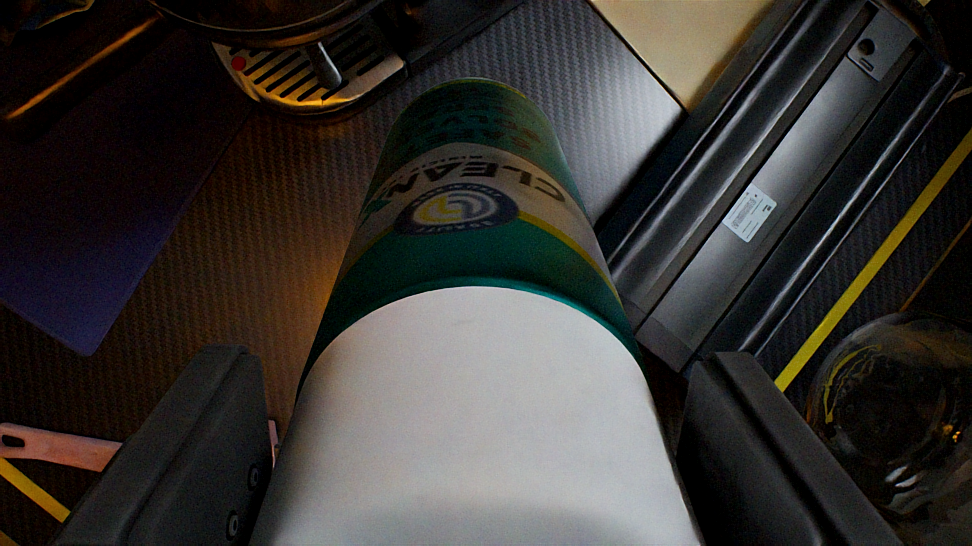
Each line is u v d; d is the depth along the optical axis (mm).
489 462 68
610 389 88
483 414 75
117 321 562
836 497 66
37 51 552
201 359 87
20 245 554
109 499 62
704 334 513
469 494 66
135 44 394
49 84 389
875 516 63
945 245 597
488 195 130
